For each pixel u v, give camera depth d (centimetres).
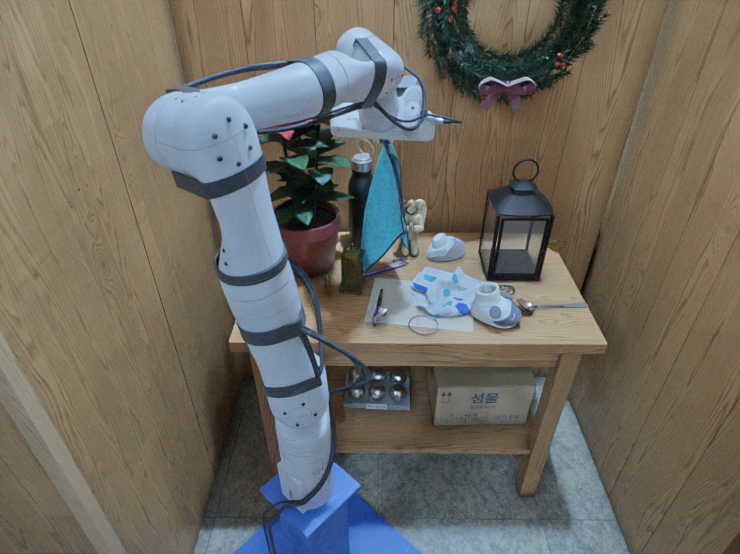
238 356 175.3
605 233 146.7
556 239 148.3
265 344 66.9
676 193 112.4
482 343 106.5
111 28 89.5
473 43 111.7
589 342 106.6
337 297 119.1
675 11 113.1
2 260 63.5
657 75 120.2
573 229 146.3
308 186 115.1
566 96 124.3
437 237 130.4
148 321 104.8
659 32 115.8
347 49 72.1
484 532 136.4
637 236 129.0
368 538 133.8
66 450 76.3
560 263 130.8
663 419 117.0
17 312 66.2
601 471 148.6
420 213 130.0
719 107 98.6
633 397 130.6
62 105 75.5
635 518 129.3
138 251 100.2
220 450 155.0
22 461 74.7
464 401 134.6
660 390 118.4
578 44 117.4
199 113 49.4
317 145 106.6
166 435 114.3
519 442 136.0
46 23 71.8
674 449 112.7
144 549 103.5
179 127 50.0
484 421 139.7
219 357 153.5
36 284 69.9
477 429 139.5
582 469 151.9
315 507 93.9
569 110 126.3
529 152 132.8
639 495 127.4
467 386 131.2
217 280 151.2
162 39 111.1
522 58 119.3
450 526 137.7
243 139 53.1
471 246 137.4
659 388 118.7
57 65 74.3
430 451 134.7
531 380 132.7
